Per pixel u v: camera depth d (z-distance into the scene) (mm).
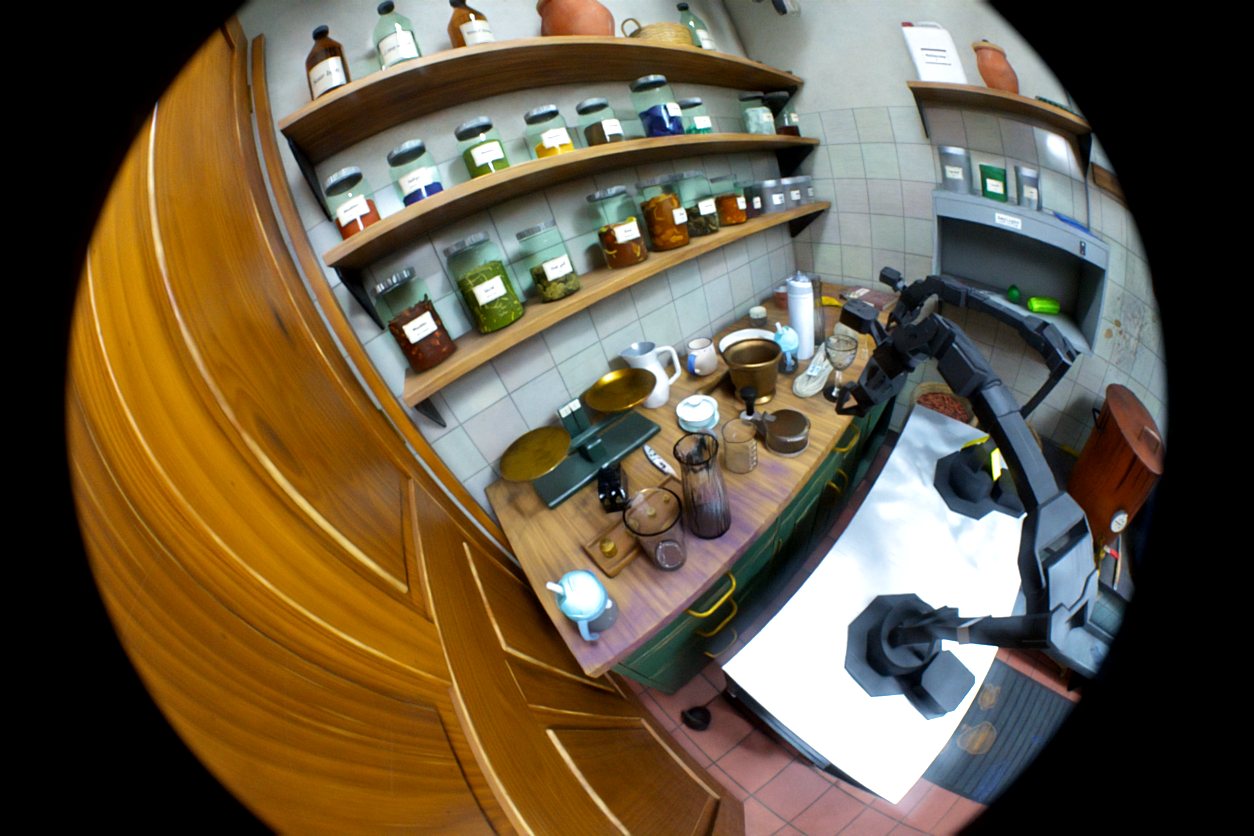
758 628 1008
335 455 337
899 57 367
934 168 584
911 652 274
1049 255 325
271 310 289
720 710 794
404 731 132
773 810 391
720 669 926
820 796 368
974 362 191
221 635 54
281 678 76
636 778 328
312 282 450
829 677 358
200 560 71
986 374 188
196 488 88
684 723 789
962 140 414
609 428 903
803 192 1022
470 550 663
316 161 362
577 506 706
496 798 132
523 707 311
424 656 238
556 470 792
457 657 290
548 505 707
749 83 774
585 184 739
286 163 325
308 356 376
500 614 540
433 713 179
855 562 507
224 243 174
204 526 84
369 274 546
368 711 121
